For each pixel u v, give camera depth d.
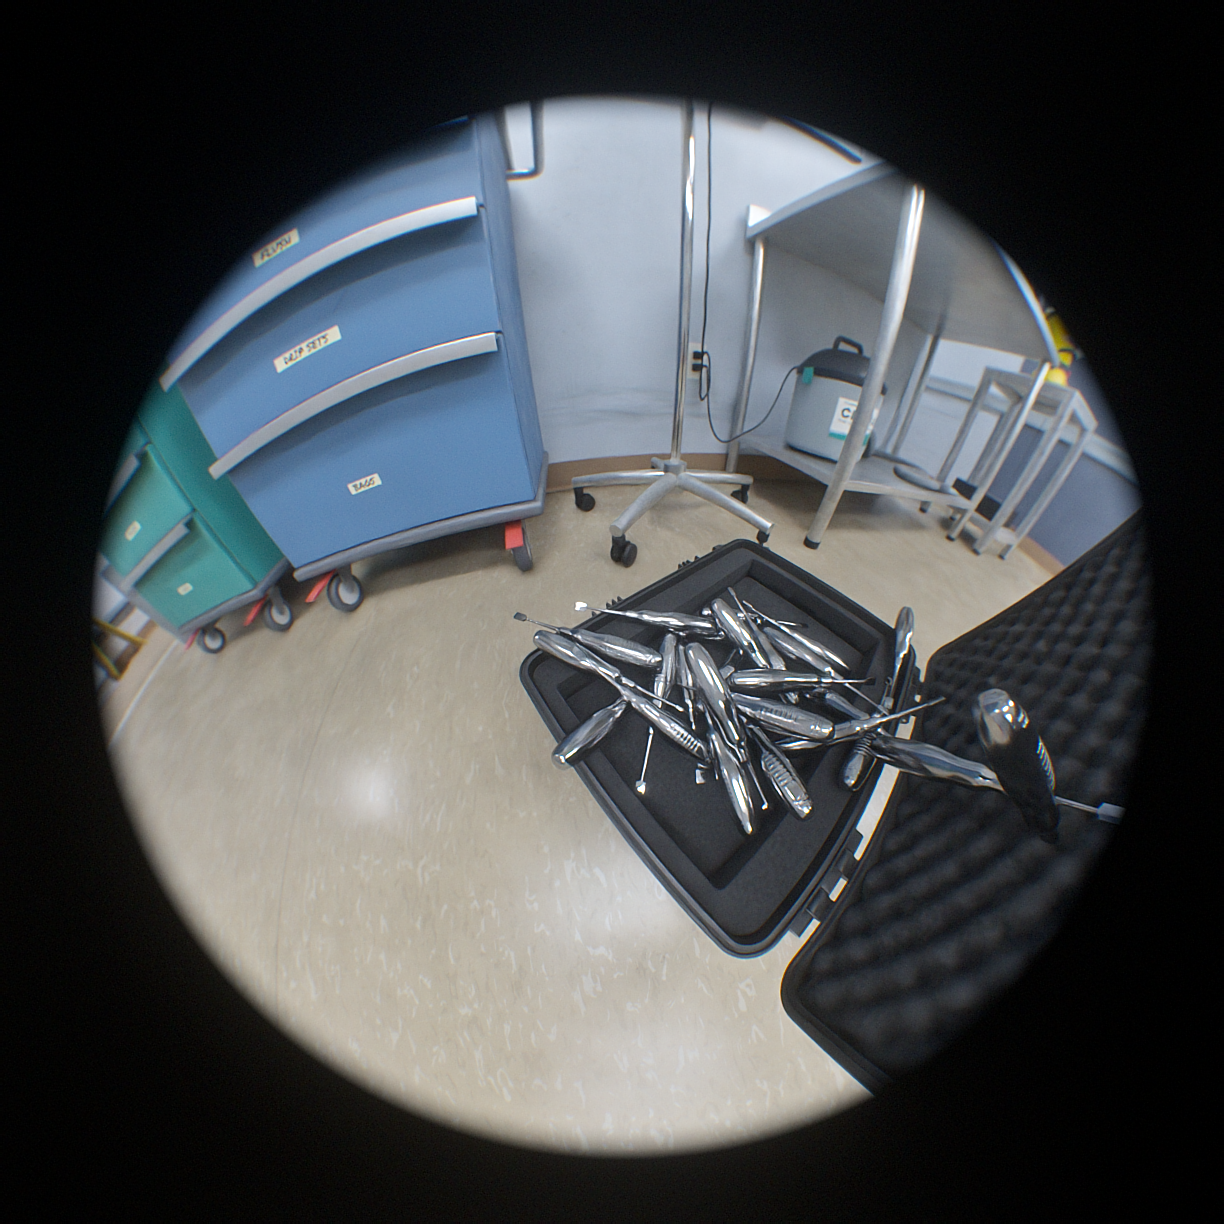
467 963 0.142
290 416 0.181
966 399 0.864
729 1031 0.099
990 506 0.597
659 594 0.378
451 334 0.217
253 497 0.235
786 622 0.381
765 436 0.782
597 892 0.204
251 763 0.231
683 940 0.169
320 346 0.153
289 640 0.437
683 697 0.296
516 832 0.242
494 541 0.658
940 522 0.884
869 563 0.578
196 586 0.253
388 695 0.353
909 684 0.243
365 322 0.161
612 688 0.326
